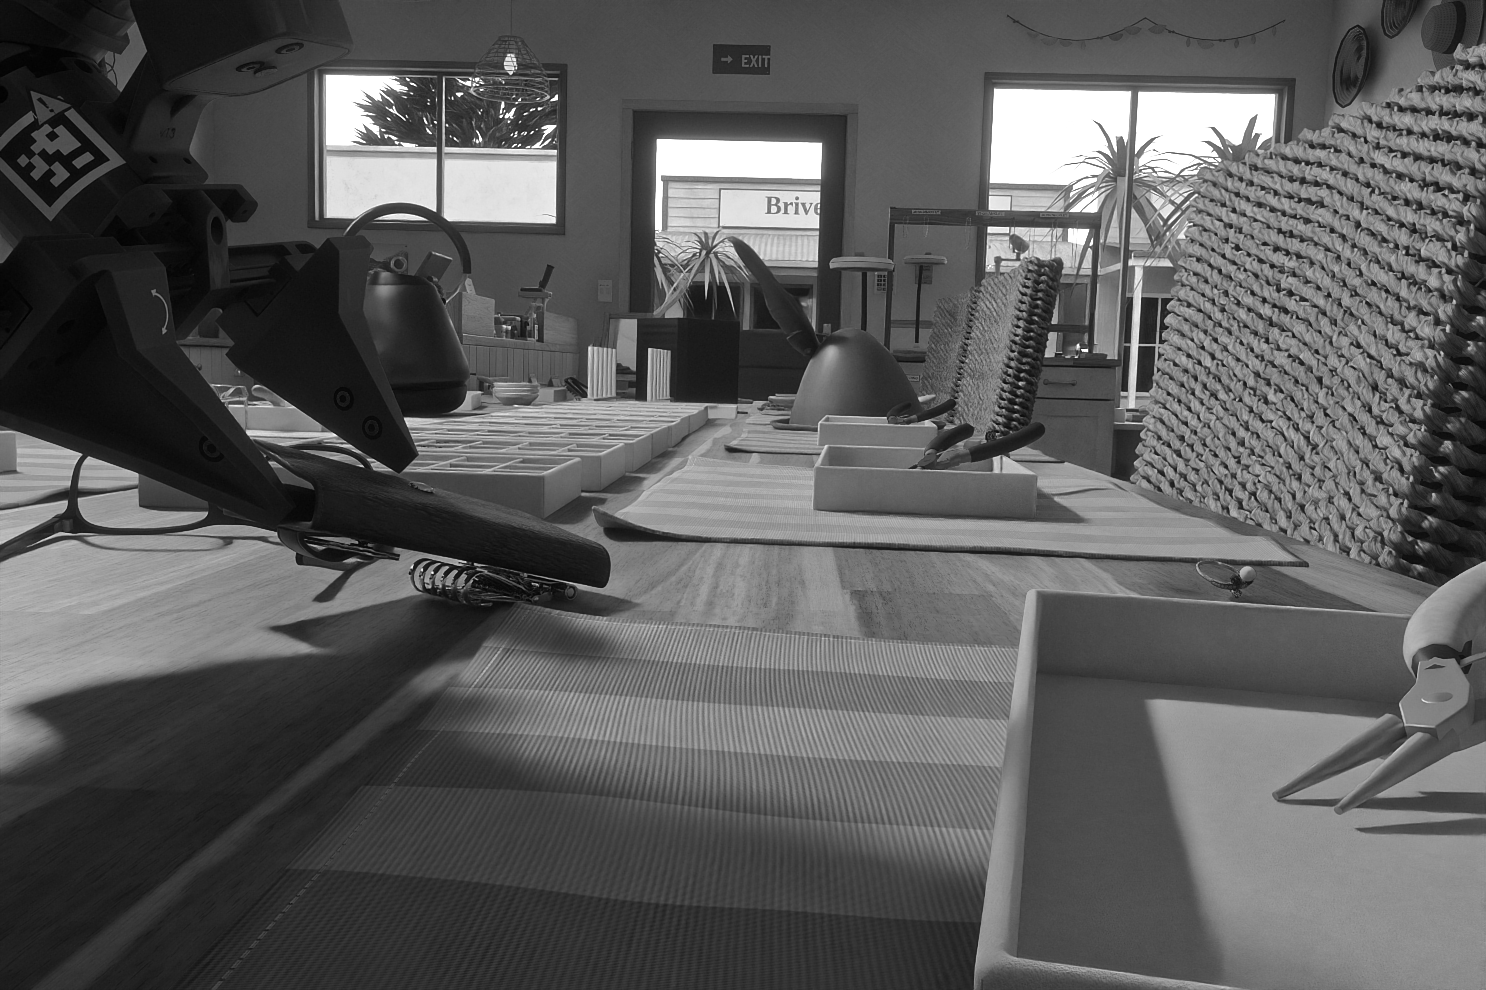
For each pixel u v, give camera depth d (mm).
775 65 6629
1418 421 588
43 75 395
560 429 1097
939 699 307
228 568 472
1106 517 714
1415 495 583
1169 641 311
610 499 753
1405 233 653
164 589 426
